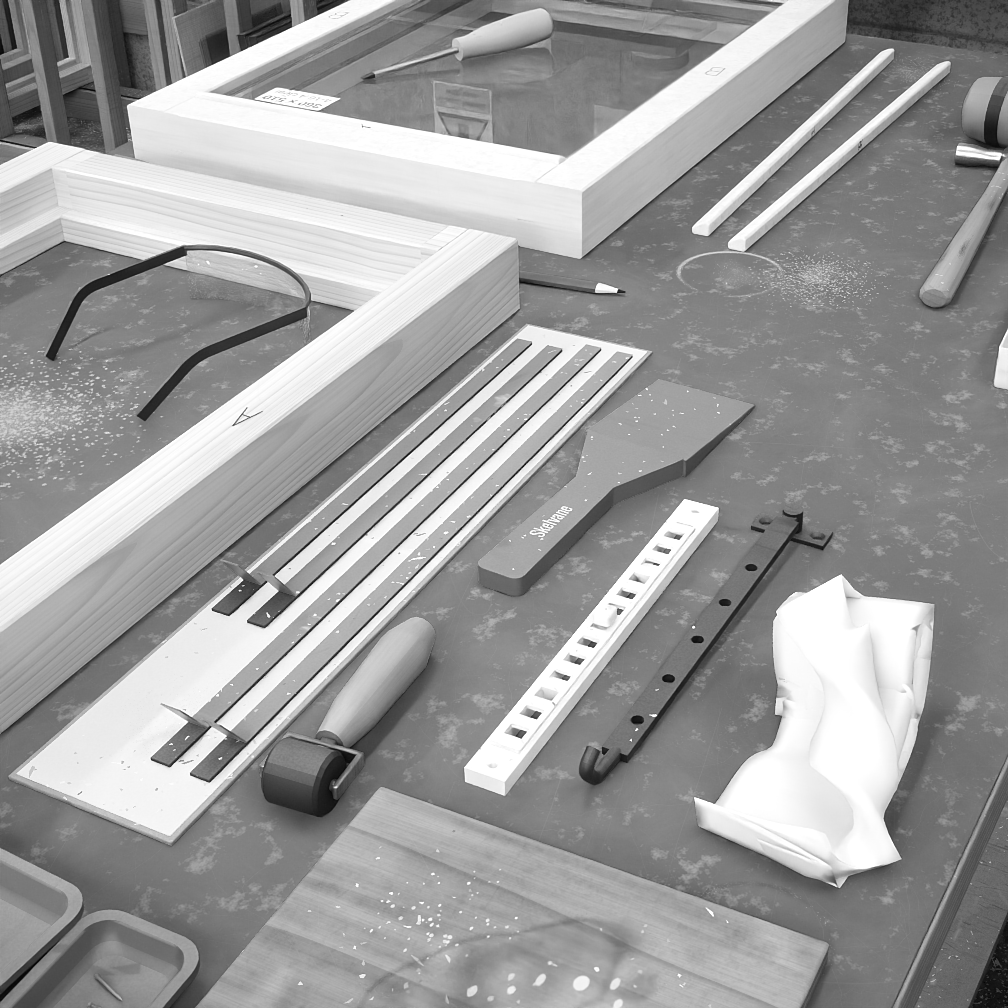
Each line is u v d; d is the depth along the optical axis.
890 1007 0.677
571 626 0.897
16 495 1.024
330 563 0.944
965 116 1.454
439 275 1.142
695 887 0.735
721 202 1.357
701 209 1.371
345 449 1.055
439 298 1.114
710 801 0.781
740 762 0.803
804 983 0.673
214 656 0.878
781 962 0.682
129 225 1.315
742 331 1.184
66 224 1.336
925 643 0.803
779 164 1.436
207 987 0.694
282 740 0.777
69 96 4.090
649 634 0.890
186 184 1.294
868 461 1.032
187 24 3.309
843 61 1.679
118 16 4.007
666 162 1.393
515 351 1.155
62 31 4.093
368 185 1.364
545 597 0.920
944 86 1.608
